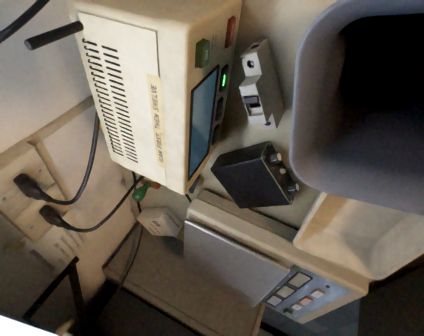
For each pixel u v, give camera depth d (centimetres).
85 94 43.3
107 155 55.9
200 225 43.6
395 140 18.5
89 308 76.0
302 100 14.8
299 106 15.0
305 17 23.4
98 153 52.7
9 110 32.3
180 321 65.7
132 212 79.0
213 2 21.1
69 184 48.1
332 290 40.8
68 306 64.2
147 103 23.1
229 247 42.8
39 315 54.3
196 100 23.7
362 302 188.5
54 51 34.9
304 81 14.0
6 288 42.8
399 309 146.7
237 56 29.1
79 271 63.0
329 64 15.2
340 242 40.0
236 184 38.5
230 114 35.2
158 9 19.2
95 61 22.5
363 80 24.2
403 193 16.2
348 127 20.7
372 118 20.8
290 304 52.5
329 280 39.2
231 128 36.8
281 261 42.0
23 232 39.1
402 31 20.4
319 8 22.4
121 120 26.8
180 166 27.5
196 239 46.8
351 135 19.9
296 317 55.9
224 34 23.7
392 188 16.5
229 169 36.9
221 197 47.8
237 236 43.1
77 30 20.0
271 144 35.3
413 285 143.4
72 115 41.5
